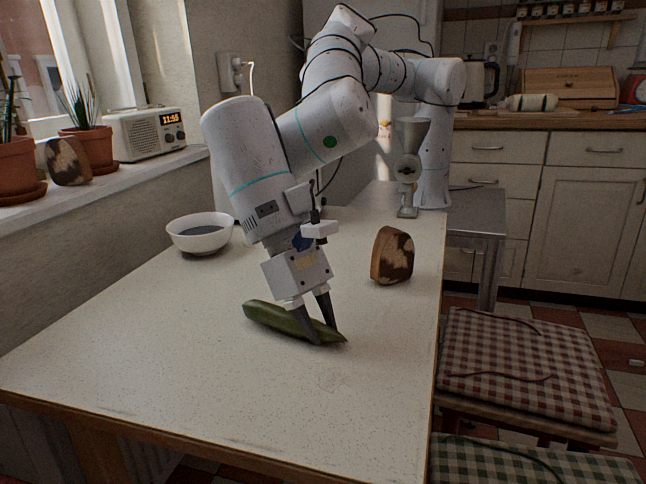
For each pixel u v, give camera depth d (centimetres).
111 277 97.5
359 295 71.8
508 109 181.4
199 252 86.4
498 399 83.6
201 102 125.5
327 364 55.8
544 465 69.2
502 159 177.1
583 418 78.6
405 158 95.2
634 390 149.6
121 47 115.9
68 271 86.2
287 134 61.6
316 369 54.9
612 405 143.6
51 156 85.2
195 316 67.8
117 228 97.9
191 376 54.8
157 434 47.3
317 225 52.1
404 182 97.5
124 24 115.1
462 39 212.7
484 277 114.2
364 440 44.6
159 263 86.5
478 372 88.7
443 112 117.3
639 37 191.9
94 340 62.8
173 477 124.4
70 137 85.3
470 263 199.9
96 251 92.6
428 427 46.4
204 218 96.0
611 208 172.3
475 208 126.9
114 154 105.6
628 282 181.8
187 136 130.0
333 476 41.4
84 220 88.8
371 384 52.1
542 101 173.1
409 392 50.7
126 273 102.0
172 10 115.6
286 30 180.7
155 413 49.2
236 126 54.7
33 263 78.7
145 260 108.1
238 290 75.0
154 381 54.2
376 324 63.8
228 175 56.0
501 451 72.4
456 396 88.4
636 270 178.9
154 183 108.7
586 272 185.5
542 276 192.3
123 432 49.2
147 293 75.2
